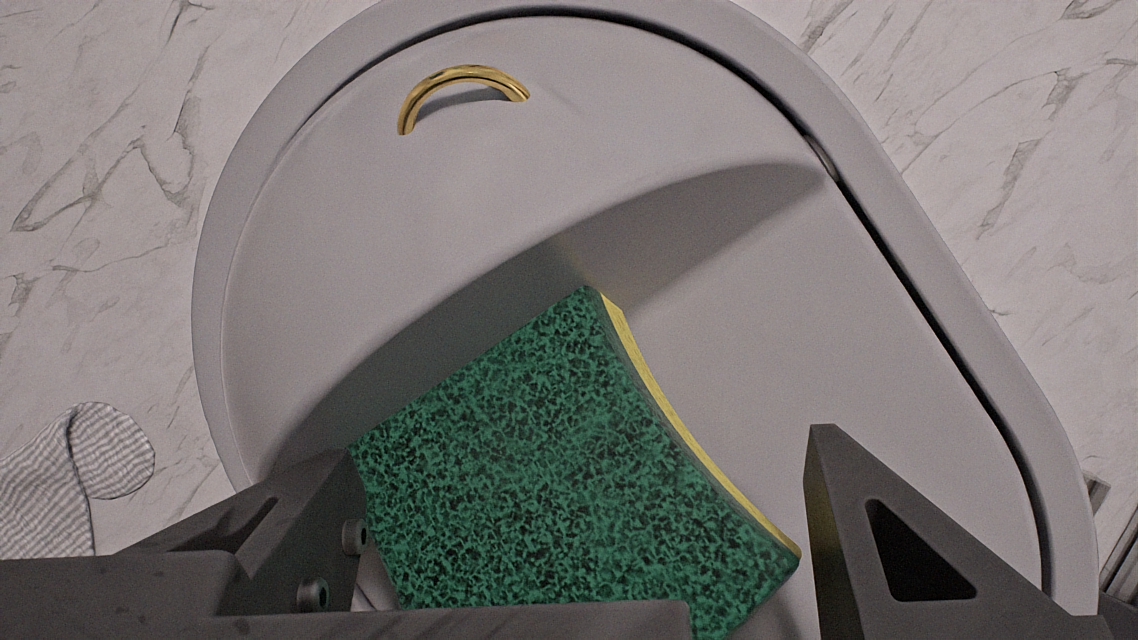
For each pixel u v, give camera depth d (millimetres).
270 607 119
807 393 187
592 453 151
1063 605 188
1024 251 467
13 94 503
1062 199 462
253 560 118
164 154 500
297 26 483
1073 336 471
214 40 488
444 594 154
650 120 143
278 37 485
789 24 461
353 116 152
